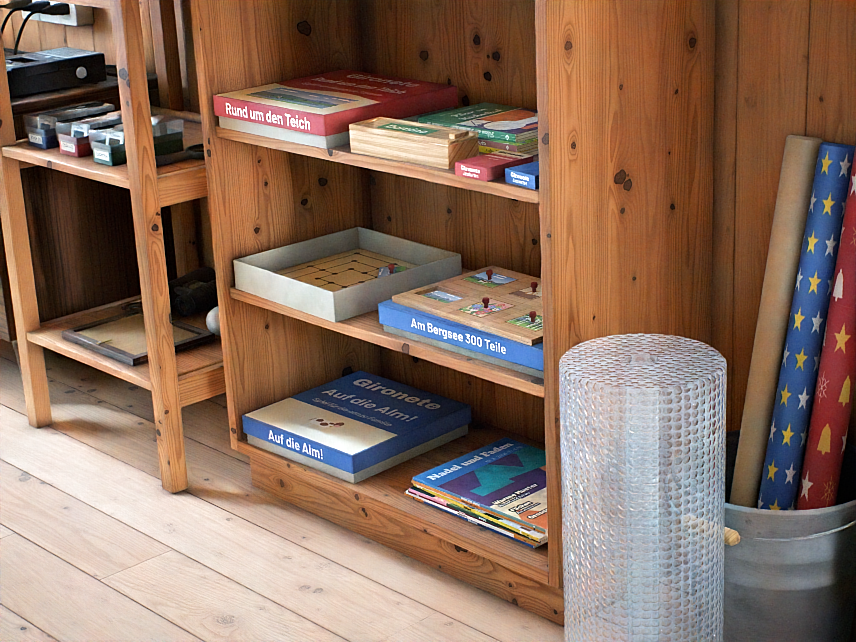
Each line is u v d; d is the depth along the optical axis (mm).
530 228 2634
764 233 2309
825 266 2153
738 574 2149
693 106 2279
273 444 2747
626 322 2276
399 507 2527
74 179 3207
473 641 2326
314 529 2697
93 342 2986
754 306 2355
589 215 2173
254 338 2793
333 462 2634
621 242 2231
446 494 2485
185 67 3253
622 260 2241
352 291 2540
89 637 2390
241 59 2653
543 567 2317
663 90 2226
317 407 2801
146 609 2462
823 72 2172
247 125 2574
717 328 2416
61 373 3471
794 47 2194
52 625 2430
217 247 2705
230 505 2801
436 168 2291
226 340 2757
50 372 3480
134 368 2890
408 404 2794
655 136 2234
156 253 2725
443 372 2887
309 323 2872
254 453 2782
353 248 2873
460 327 2346
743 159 2303
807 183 2175
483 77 2625
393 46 2765
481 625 2369
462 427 2781
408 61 2747
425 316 2397
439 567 2533
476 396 2838
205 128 2643
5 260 3141
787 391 2185
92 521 2765
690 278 2357
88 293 3283
